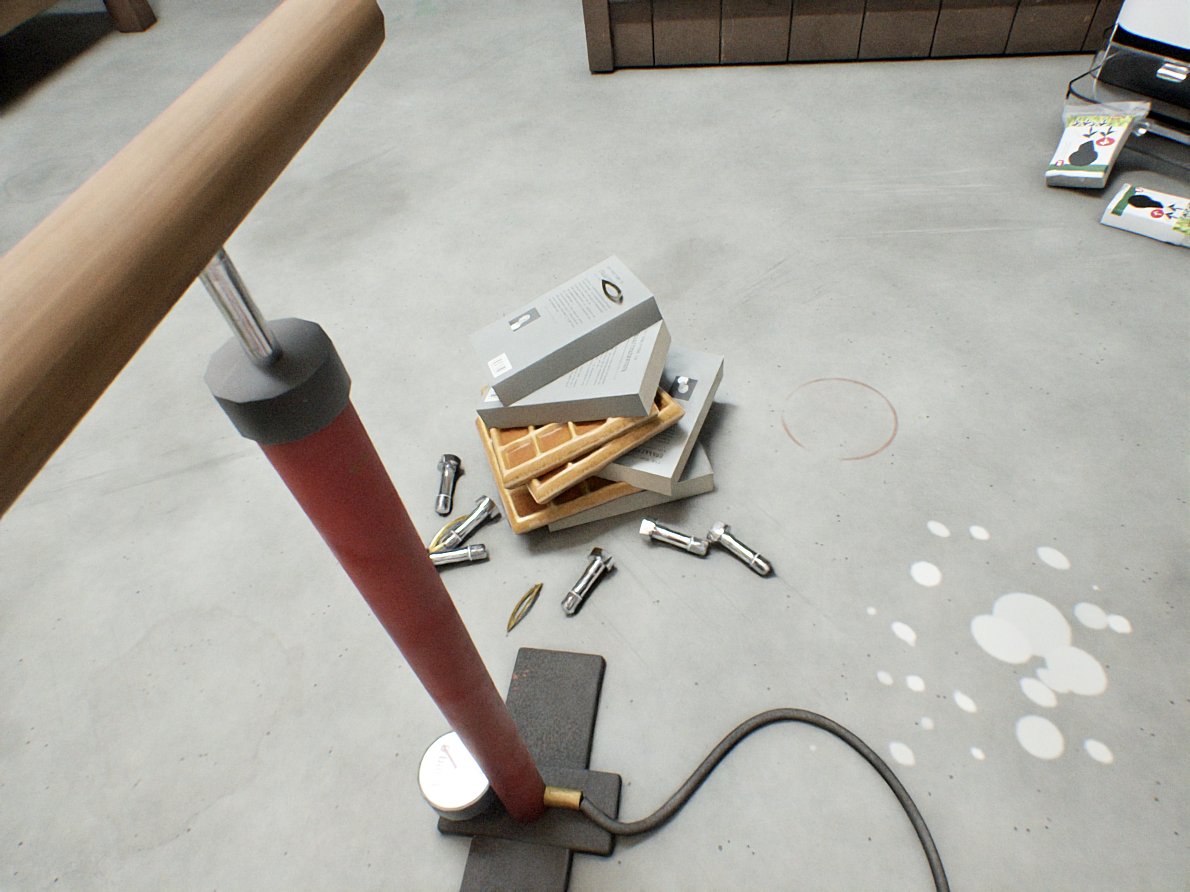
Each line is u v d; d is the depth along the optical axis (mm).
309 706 681
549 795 573
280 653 718
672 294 1016
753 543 749
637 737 636
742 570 731
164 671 718
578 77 1480
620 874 571
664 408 722
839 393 870
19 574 809
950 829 570
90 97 1634
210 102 200
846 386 876
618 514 787
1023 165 1138
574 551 763
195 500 854
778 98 1348
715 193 1167
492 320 1015
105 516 851
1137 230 1003
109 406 973
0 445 138
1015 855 555
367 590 316
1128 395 829
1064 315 919
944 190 1115
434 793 548
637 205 1165
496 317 1019
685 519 776
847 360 904
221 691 699
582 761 616
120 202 171
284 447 245
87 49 1826
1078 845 556
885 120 1263
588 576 721
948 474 782
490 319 1017
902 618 683
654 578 734
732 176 1194
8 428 140
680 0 1369
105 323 159
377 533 290
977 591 694
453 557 753
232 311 218
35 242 159
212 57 1721
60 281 155
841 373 891
